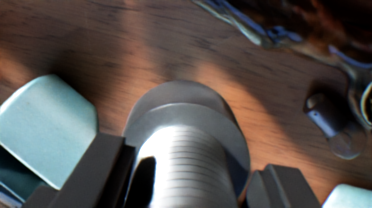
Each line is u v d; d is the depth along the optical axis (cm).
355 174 17.1
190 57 20.7
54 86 28.9
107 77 26.9
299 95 17.1
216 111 6.6
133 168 7.6
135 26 21.9
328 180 18.9
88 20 24.1
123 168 5.1
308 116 16.0
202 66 20.5
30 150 24.8
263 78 18.1
